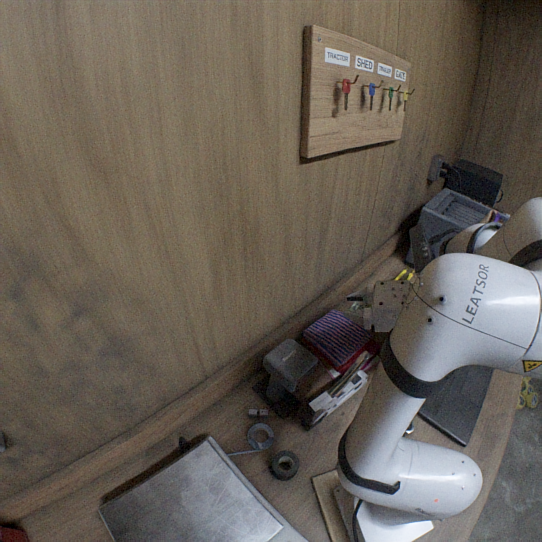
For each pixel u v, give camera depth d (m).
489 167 1.299
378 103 0.459
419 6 0.428
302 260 0.557
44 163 0.184
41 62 0.140
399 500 0.183
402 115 0.554
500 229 0.206
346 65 0.350
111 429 0.388
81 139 0.198
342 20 0.318
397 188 0.776
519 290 0.125
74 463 0.347
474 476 0.170
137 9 0.166
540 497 0.674
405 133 0.651
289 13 0.262
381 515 0.262
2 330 0.207
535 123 0.940
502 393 0.485
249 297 0.487
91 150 0.209
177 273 0.350
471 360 0.144
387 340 0.198
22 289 0.212
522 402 1.157
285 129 0.360
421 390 0.155
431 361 0.150
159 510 0.312
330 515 0.345
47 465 0.311
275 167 0.383
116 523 0.283
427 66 0.583
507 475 0.854
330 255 0.639
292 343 0.450
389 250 0.927
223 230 0.372
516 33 0.760
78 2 0.130
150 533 0.279
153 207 0.284
